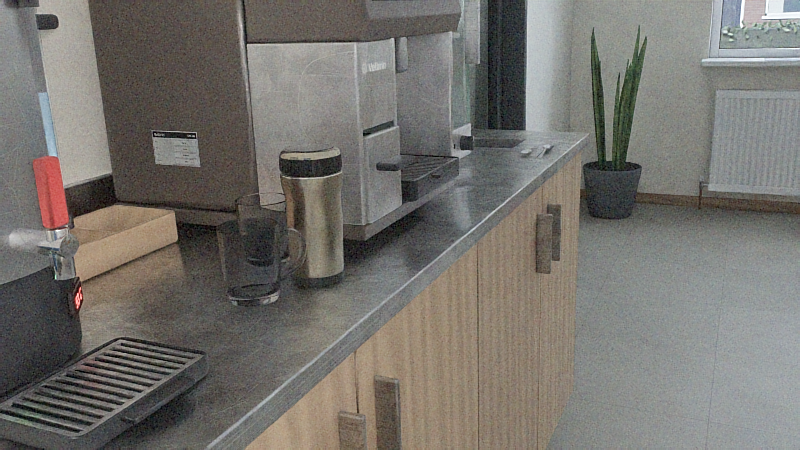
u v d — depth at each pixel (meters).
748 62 4.217
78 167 1.281
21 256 0.694
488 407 1.453
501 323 1.487
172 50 1.154
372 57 1.086
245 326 0.860
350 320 0.867
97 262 1.041
